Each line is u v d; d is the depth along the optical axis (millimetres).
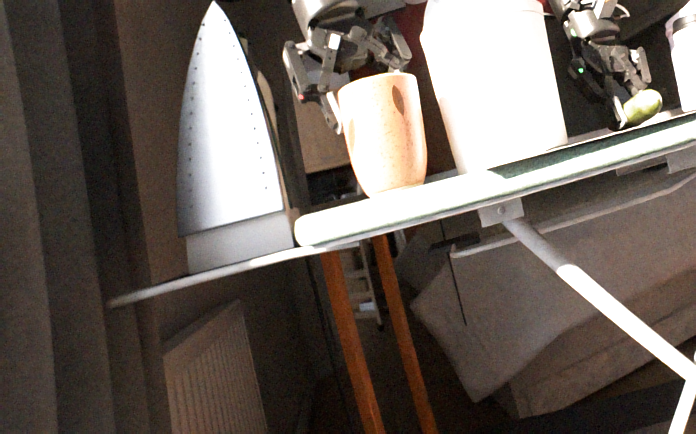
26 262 347
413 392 1293
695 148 591
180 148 454
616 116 670
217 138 468
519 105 522
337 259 1063
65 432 383
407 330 1324
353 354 1028
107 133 482
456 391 2137
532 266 1651
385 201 405
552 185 461
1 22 365
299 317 2617
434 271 2102
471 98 515
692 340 2113
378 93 450
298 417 1886
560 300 1632
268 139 484
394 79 463
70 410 386
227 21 496
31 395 338
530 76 535
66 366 388
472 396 1493
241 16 2475
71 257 401
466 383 1517
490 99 514
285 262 2602
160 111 1043
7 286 339
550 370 1721
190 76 472
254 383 1084
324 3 487
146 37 1029
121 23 915
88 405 393
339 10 504
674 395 1208
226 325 970
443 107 540
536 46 551
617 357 1875
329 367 2692
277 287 2155
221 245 455
